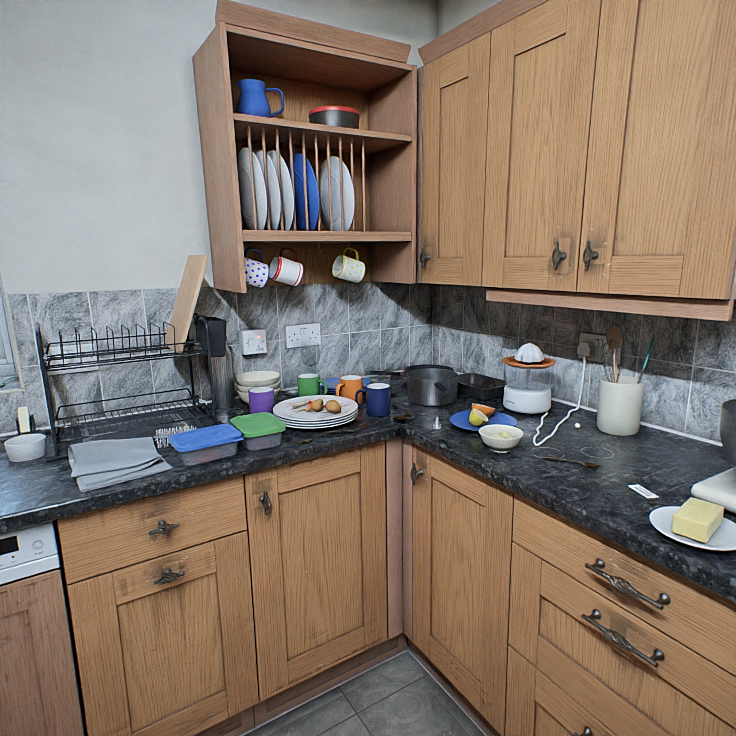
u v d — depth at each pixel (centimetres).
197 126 169.9
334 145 183.3
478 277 165.6
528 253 148.3
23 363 156.8
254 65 167.7
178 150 168.2
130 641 130.3
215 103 152.8
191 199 172.8
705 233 108.5
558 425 155.6
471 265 167.6
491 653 140.5
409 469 162.6
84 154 155.4
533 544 121.9
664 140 113.7
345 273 184.1
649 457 132.1
